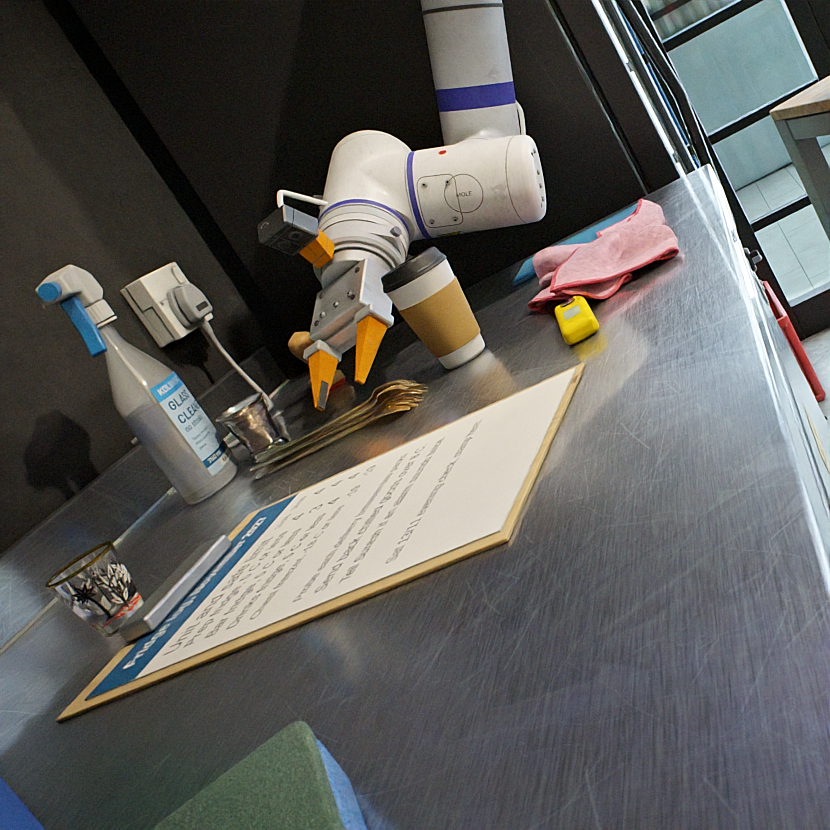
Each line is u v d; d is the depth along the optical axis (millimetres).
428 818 306
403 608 461
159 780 425
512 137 1051
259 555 643
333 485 710
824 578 317
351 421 854
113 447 1024
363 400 962
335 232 977
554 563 424
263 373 1301
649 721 295
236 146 1302
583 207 1318
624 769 281
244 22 1249
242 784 318
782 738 261
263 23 1249
